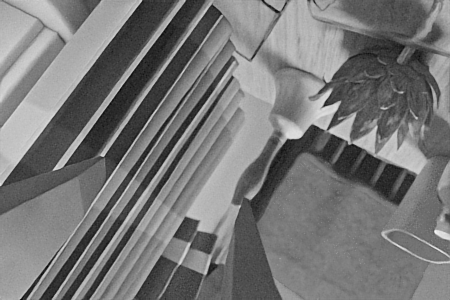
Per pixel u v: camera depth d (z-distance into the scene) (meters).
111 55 0.234
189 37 0.257
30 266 0.106
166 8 0.228
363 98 0.291
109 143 0.215
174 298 0.608
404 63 0.290
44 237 0.107
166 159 0.286
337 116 0.309
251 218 0.111
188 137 0.321
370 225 1.062
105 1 0.216
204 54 0.264
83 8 0.241
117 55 0.230
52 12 0.229
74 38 0.212
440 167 0.415
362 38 0.337
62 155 0.204
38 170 0.209
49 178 0.106
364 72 0.293
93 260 0.271
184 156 0.321
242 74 0.521
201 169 0.369
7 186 0.098
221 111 0.339
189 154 0.325
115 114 0.239
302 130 0.444
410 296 1.005
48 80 0.200
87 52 0.193
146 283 0.566
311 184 1.092
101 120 0.236
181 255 0.552
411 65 0.293
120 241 0.298
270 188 1.241
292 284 1.050
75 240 0.232
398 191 1.133
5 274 0.097
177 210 0.361
